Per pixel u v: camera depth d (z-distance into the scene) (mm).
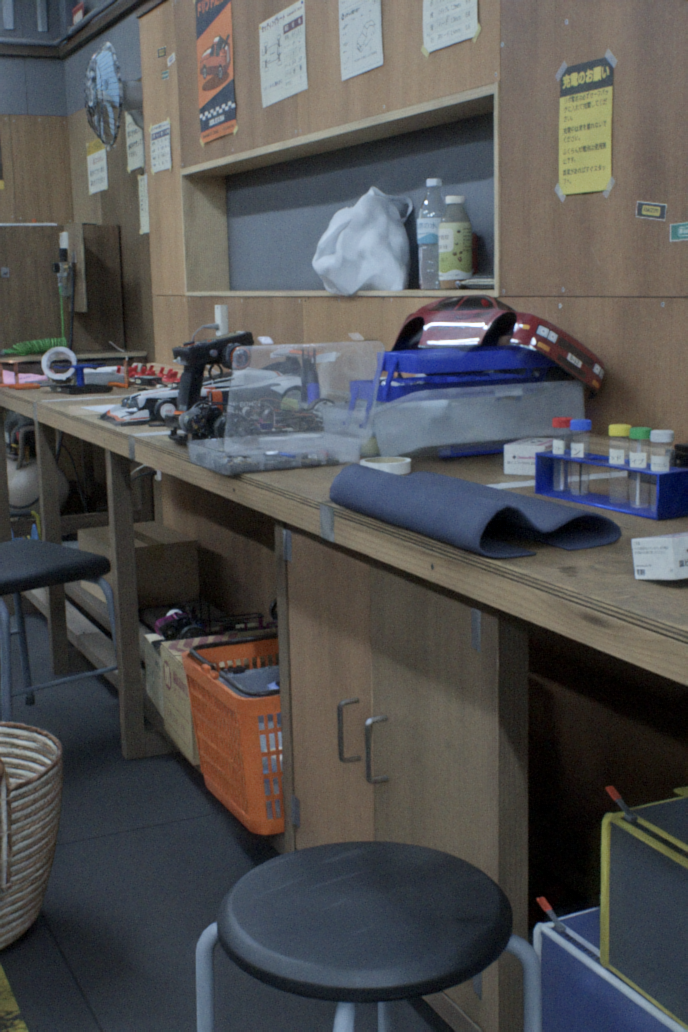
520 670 1557
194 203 4096
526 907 1617
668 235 2008
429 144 2934
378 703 1863
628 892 1419
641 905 1399
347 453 2269
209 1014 1357
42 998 1963
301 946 1220
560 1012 1547
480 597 1412
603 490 1821
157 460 2470
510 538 1502
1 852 1976
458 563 1449
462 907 1287
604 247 2157
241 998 1950
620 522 1584
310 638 2072
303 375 2762
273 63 3329
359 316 3022
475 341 2166
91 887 2321
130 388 3806
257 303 3597
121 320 5340
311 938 1233
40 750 2236
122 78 5061
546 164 2284
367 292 2963
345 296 3081
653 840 1382
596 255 2179
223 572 4080
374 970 1180
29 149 5842
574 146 2201
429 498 1495
